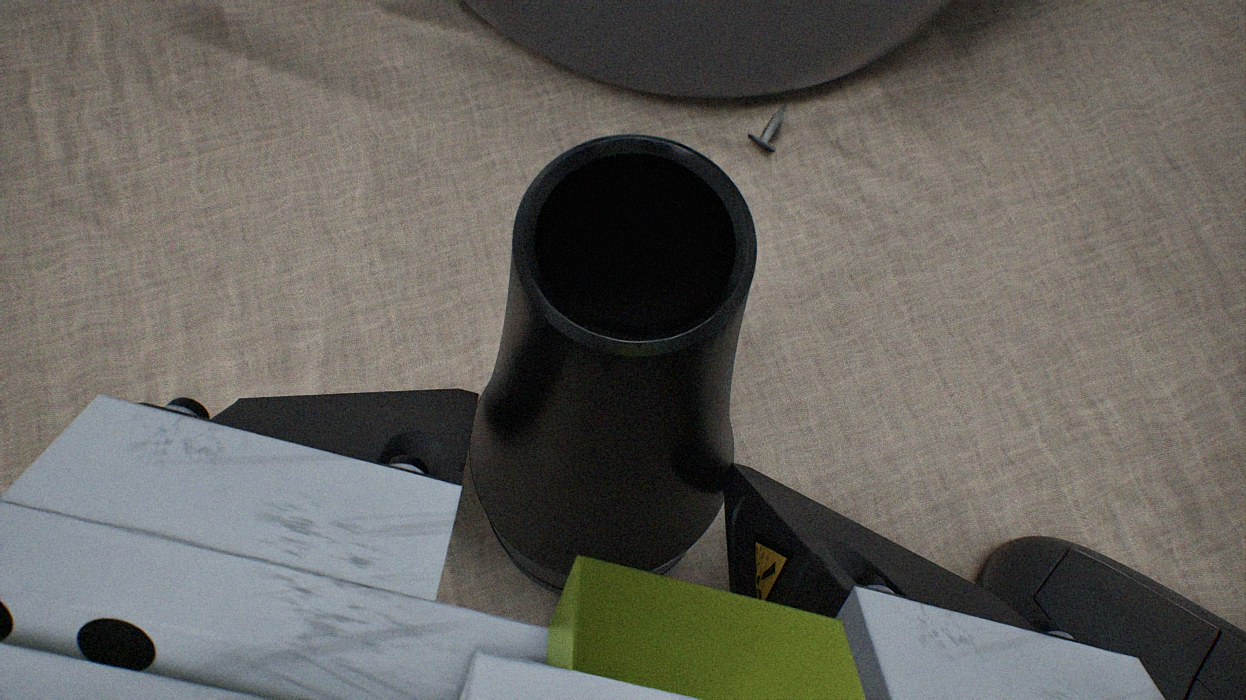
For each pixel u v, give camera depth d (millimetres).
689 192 110
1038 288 273
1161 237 281
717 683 80
